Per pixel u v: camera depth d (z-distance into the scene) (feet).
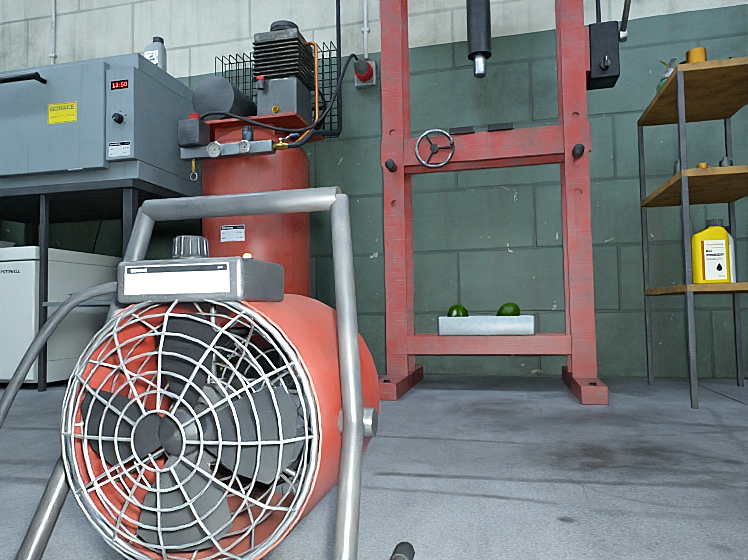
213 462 1.527
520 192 7.119
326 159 7.756
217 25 8.253
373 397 1.861
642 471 2.925
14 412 5.065
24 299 6.590
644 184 6.183
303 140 6.093
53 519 1.502
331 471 1.481
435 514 2.361
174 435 1.373
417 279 7.379
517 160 6.163
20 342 6.576
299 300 1.823
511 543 2.059
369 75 7.439
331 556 1.976
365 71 7.348
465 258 7.242
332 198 1.642
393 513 2.381
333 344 1.644
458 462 3.150
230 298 1.368
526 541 2.075
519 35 7.212
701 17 6.719
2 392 6.415
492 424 4.161
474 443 3.586
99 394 1.446
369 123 7.636
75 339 7.166
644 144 6.803
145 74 6.470
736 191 5.424
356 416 1.443
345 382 1.472
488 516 2.329
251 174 6.291
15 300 6.619
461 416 4.488
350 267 1.580
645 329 6.705
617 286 6.798
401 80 6.108
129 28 8.607
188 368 1.423
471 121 7.308
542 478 2.832
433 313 7.316
